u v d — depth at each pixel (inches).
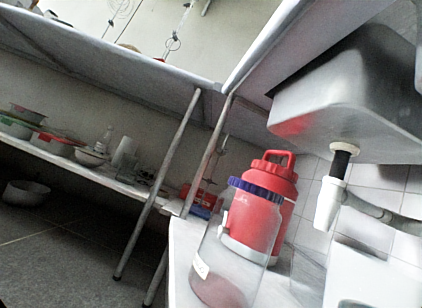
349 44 14.83
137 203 53.82
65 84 59.21
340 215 31.17
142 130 57.32
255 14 64.92
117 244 38.21
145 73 37.13
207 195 43.00
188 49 62.12
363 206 20.02
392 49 14.02
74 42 36.06
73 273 26.31
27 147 31.74
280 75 21.84
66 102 58.25
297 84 20.22
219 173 55.73
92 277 27.02
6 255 24.36
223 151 36.51
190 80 32.68
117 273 28.38
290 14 14.44
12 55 60.46
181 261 15.14
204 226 28.26
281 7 14.63
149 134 57.17
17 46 55.55
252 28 63.97
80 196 53.76
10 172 51.29
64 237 33.38
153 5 64.62
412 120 14.31
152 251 41.18
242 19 64.47
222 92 32.28
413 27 13.29
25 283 21.70
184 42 62.52
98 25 62.89
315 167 41.18
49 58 50.79
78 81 59.47
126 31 62.74
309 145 24.64
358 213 28.60
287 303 15.25
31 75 59.46
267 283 17.46
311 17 14.02
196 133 57.54
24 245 27.58
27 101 58.03
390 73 13.94
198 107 41.26
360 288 24.38
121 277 29.42
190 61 61.42
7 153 55.28
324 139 21.03
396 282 21.32
